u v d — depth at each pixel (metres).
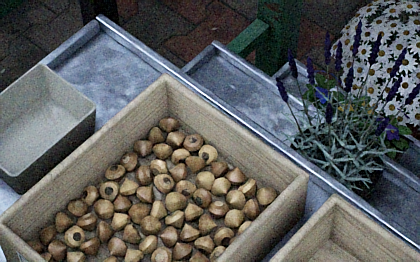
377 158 1.252
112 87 1.142
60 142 1.041
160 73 1.153
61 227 1.007
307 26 2.369
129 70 1.156
